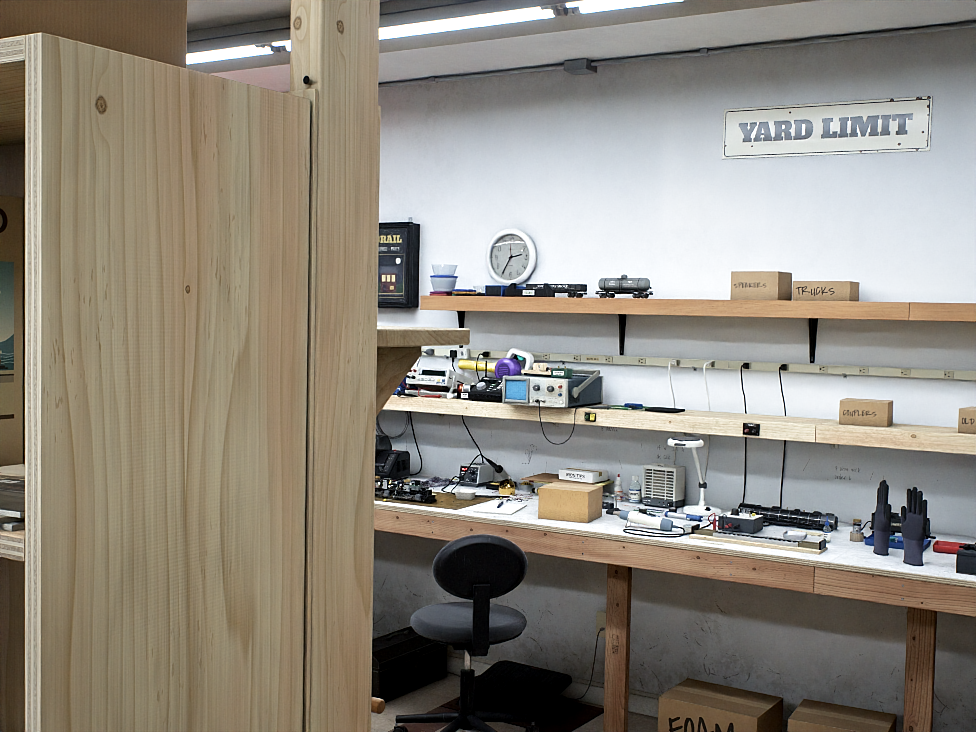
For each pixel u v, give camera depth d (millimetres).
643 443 4933
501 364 5156
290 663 1070
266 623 1040
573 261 5078
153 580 925
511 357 5163
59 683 853
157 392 920
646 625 4952
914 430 4115
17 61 831
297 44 1077
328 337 1090
